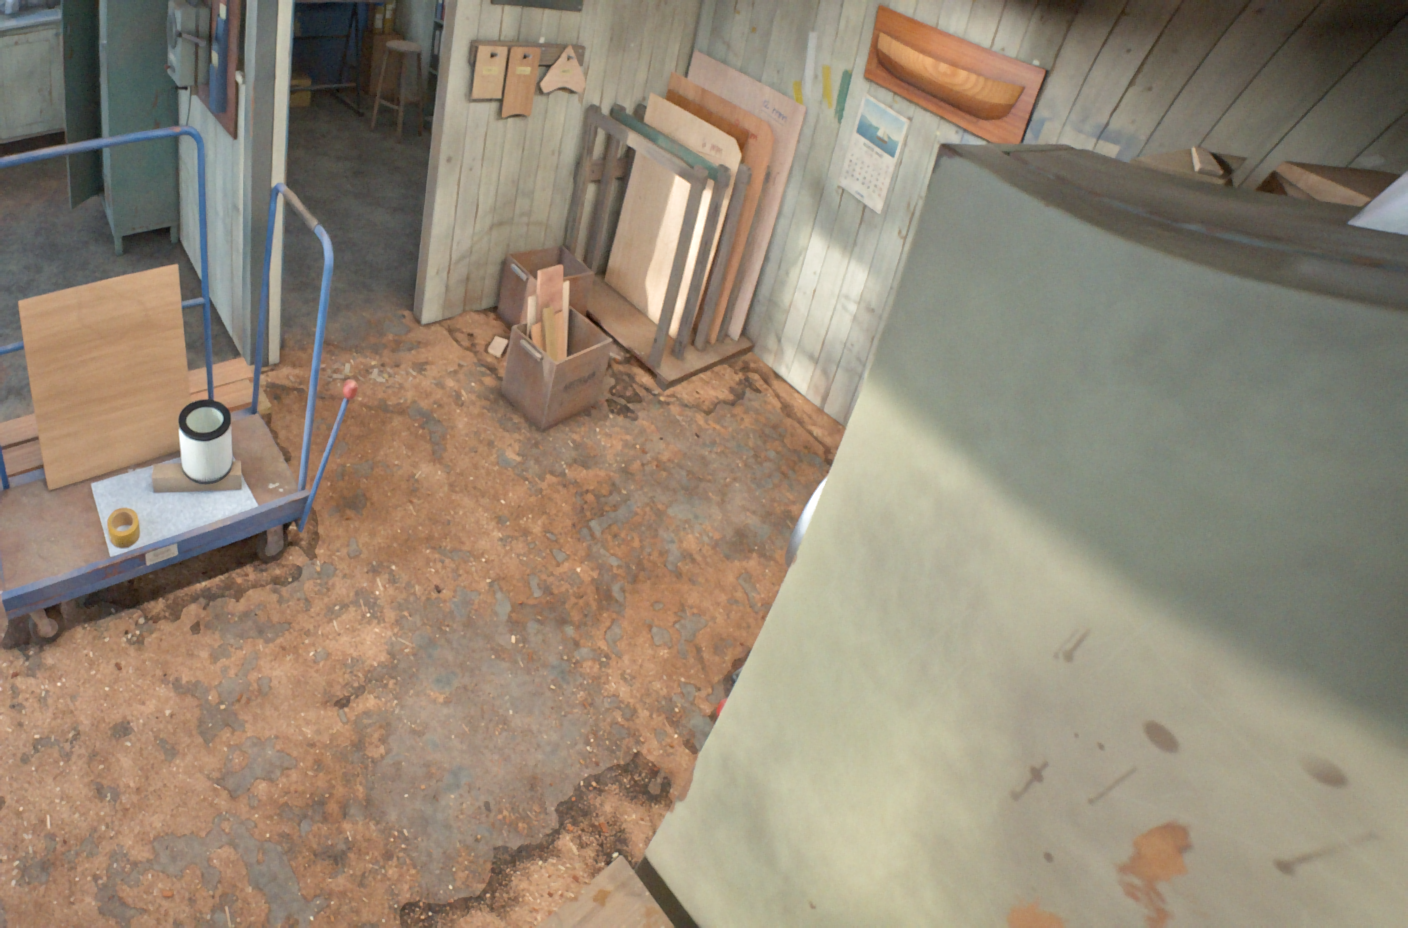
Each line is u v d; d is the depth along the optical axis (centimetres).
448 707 217.9
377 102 600.5
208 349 253.8
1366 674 36.8
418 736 208.7
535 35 343.3
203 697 205.6
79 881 154.7
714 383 385.0
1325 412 36.0
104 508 224.7
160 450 247.4
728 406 371.3
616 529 289.1
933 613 58.5
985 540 53.2
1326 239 51.1
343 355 353.1
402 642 234.2
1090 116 234.3
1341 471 36.0
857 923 68.3
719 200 344.3
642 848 187.0
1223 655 40.5
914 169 308.1
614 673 235.2
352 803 189.2
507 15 328.6
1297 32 195.3
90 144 202.9
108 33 337.9
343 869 174.1
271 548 245.6
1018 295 48.2
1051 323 46.2
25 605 191.7
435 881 175.3
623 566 273.9
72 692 195.8
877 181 327.1
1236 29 203.0
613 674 234.8
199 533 221.5
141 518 224.8
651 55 397.4
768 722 78.6
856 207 342.1
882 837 64.9
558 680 230.7
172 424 248.1
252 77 271.9
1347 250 47.1
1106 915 47.9
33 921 143.6
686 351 393.3
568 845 186.5
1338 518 36.3
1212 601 40.4
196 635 221.9
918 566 59.7
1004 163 55.4
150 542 218.2
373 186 518.8
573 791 200.5
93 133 405.4
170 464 236.8
